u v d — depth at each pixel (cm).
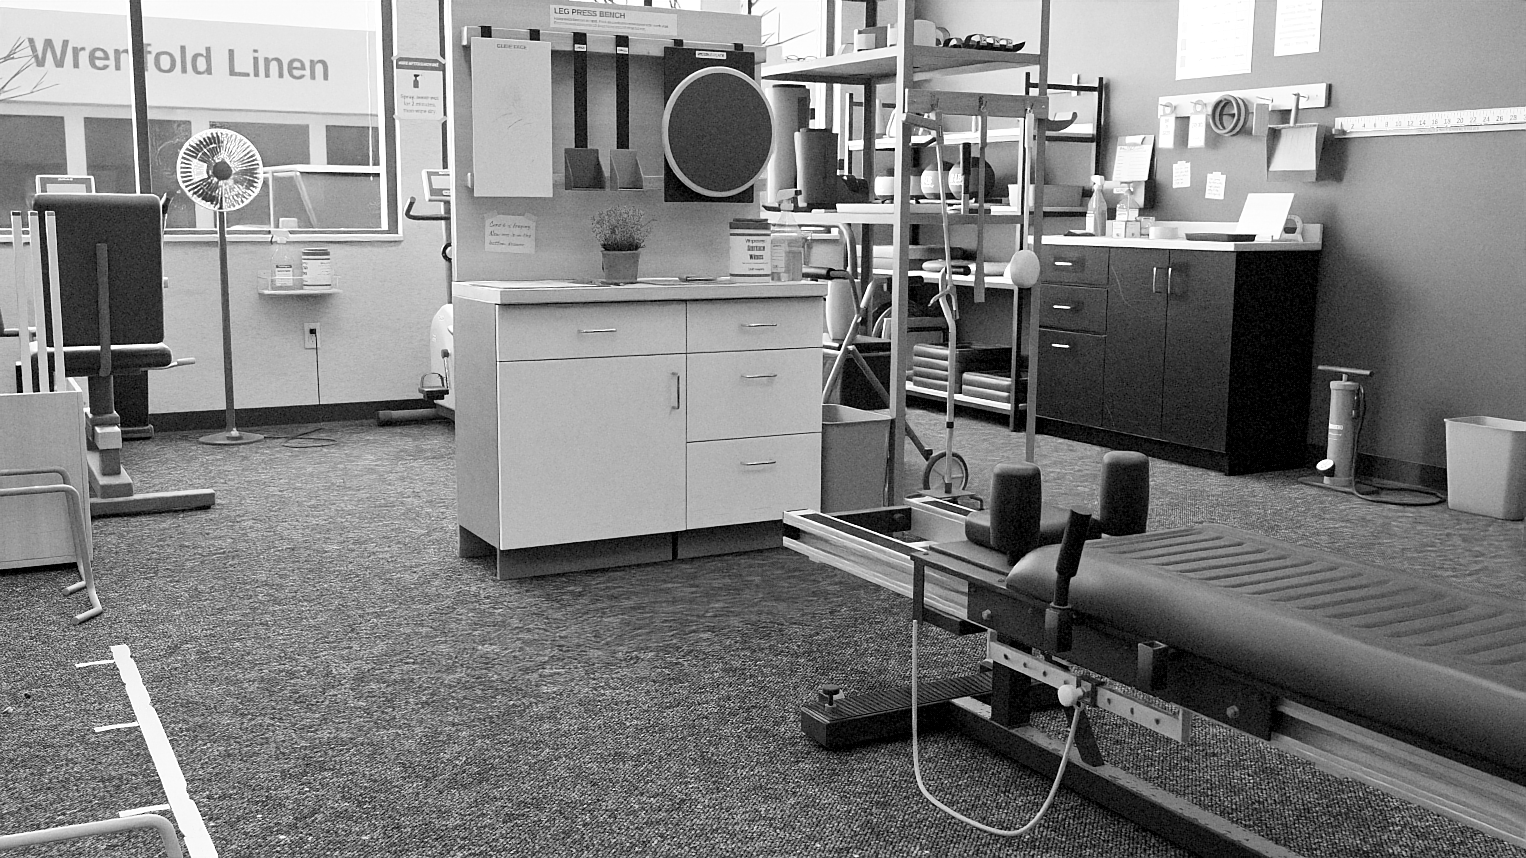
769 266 425.7
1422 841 240.2
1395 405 552.3
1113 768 252.7
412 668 325.6
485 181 407.9
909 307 786.0
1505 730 161.9
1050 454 617.5
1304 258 573.8
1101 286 624.8
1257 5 597.2
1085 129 686.5
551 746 279.3
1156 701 307.7
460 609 373.4
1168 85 643.0
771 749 278.7
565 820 245.7
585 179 422.0
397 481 545.4
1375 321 557.6
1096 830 243.5
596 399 401.4
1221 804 254.5
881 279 492.0
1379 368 557.4
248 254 656.7
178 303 645.2
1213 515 496.4
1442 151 528.1
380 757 273.0
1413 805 254.8
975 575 247.3
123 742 279.5
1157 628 207.6
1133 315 606.3
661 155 441.3
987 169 718.9
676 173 428.6
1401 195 544.1
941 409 753.5
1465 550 447.9
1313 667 184.4
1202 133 620.5
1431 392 538.5
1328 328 576.8
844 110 795.6
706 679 319.7
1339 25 563.1
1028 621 236.6
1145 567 219.2
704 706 302.4
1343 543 456.0
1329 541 458.6
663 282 415.0
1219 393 567.9
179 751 275.2
